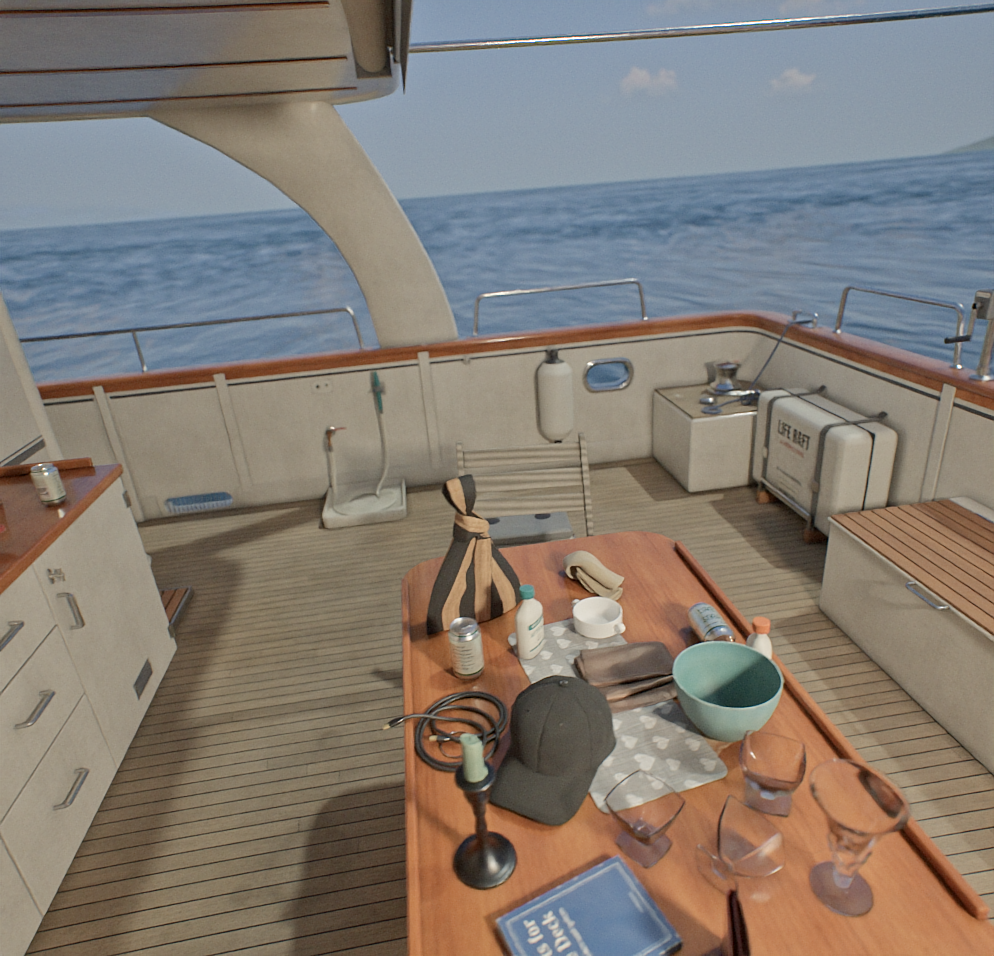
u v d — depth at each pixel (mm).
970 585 2077
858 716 2199
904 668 2269
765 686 1215
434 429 4095
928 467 2797
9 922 1540
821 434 3028
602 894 936
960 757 2024
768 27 1970
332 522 3745
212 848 1921
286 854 1885
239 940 1675
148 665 2356
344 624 2896
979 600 2005
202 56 1988
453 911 947
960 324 2651
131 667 2242
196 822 2007
